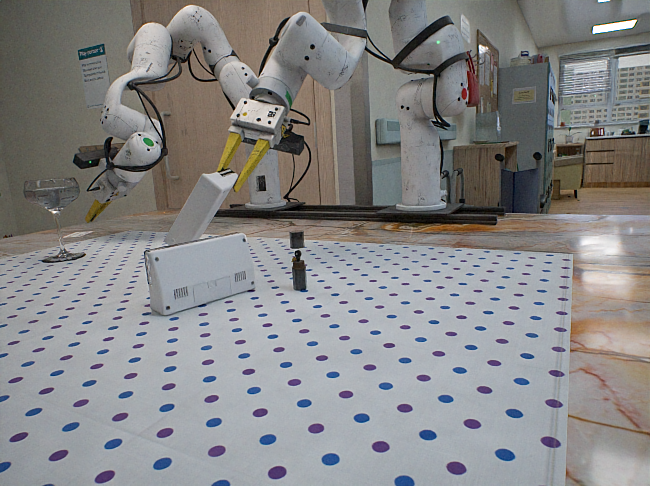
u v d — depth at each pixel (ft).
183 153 7.046
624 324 1.509
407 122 3.603
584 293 1.819
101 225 4.523
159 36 3.733
